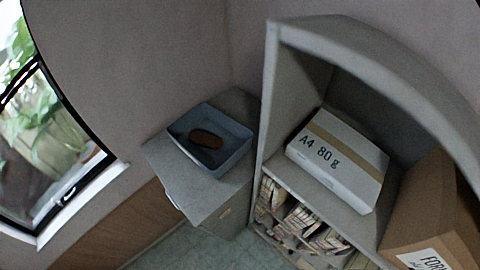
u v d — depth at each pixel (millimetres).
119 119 607
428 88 104
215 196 586
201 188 605
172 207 1354
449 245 80
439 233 108
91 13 276
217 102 880
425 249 139
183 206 564
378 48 153
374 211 350
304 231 620
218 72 867
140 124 708
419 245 153
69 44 281
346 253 464
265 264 1430
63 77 325
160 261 1435
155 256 1465
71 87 369
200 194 592
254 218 1217
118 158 705
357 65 136
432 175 218
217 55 787
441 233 103
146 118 716
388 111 379
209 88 896
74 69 346
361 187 349
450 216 100
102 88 475
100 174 716
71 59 317
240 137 722
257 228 1278
